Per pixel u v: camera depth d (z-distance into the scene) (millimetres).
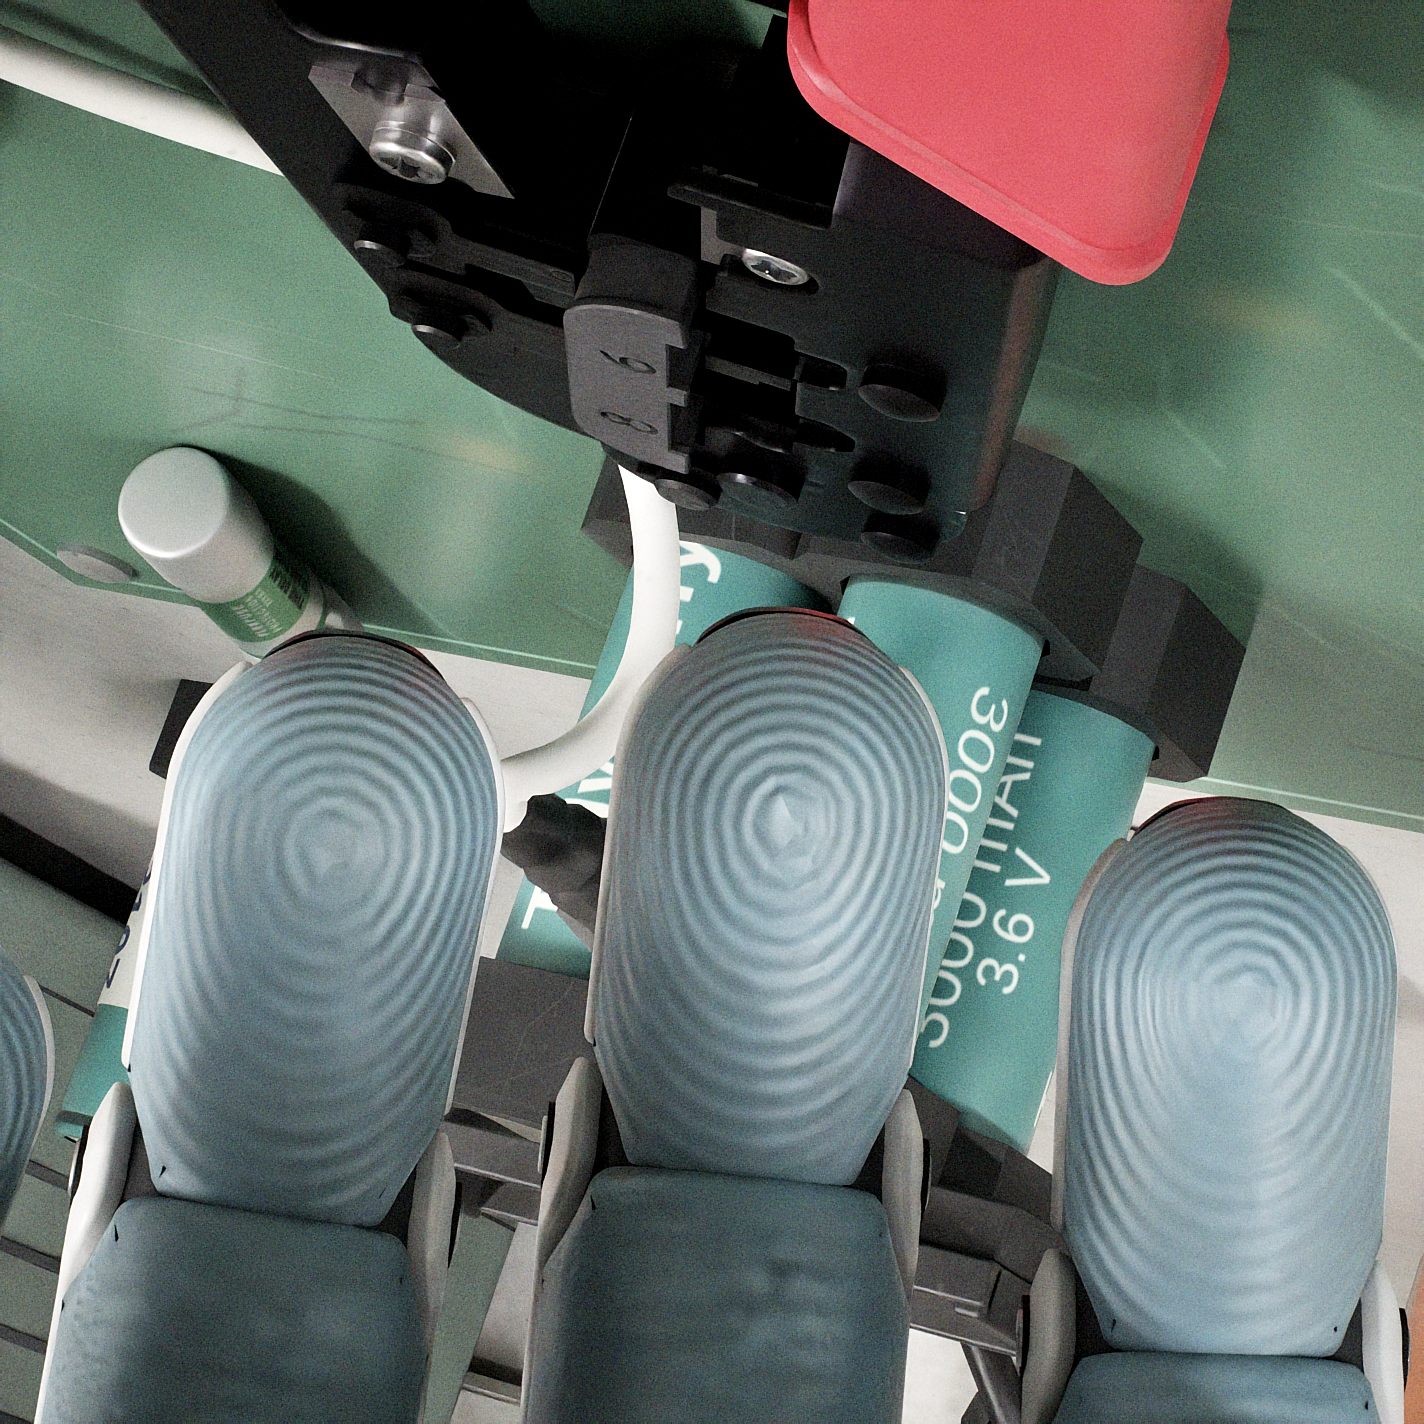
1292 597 367
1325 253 289
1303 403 319
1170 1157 163
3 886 708
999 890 370
